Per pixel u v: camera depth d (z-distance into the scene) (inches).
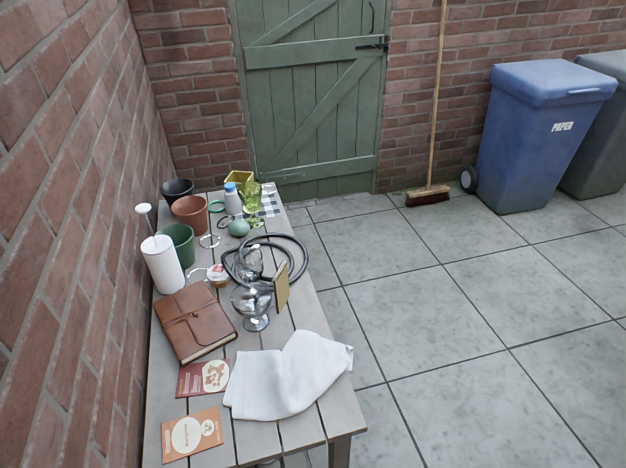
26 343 19.16
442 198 108.14
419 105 99.02
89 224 30.93
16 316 18.83
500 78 89.77
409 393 65.39
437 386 66.22
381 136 101.54
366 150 103.11
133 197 46.43
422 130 103.86
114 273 34.20
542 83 80.08
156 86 80.25
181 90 82.03
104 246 33.41
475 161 115.27
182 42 76.74
